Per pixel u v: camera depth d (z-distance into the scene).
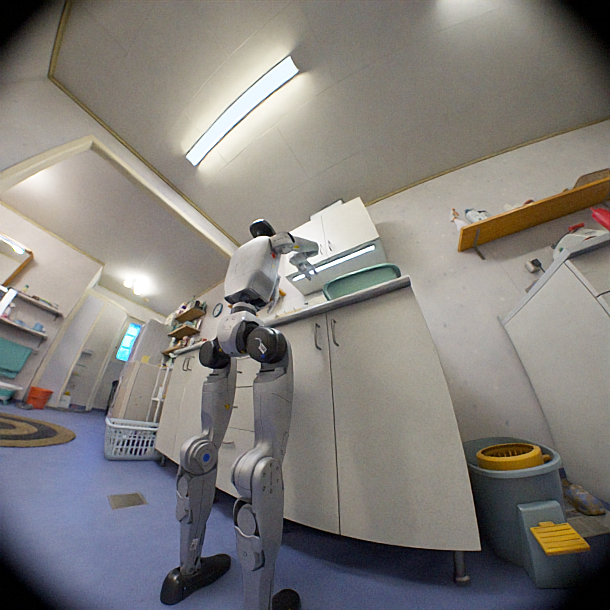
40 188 1.143
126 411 1.467
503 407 0.583
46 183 1.128
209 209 1.845
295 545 0.380
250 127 1.202
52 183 1.155
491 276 0.865
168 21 0.510
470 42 0.573
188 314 2.726
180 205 1.597
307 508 0.395
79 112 0.727
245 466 0.277
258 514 0.225
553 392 0.416
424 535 0.243
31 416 0.870
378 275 0.694
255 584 0.163
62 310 1.707
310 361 0.655
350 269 1.360
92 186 1.336
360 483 0.375
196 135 1.194
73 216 1.561
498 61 0.610
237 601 0.183
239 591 0.207
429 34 0.601
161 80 0.795
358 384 0.523
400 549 0.319
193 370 1.077
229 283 0.605
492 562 0.186
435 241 1.193
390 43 0.691
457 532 0.216
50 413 1.174
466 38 0.561
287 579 0.252
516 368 0.617
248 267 0.590
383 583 0.221
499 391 0.623
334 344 0.637
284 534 0.433
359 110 1.099
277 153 1.407
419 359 0.461
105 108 0.826
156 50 0.629
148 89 0.820
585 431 0.268
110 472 0.603
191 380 1.036
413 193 1.549
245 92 0.975
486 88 0.783
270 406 0.369
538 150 0.921
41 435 0.641
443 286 1.022
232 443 0.635
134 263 2.448
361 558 0.310
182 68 0.765
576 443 0.294
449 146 1.238
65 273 1.809
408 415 0.407
